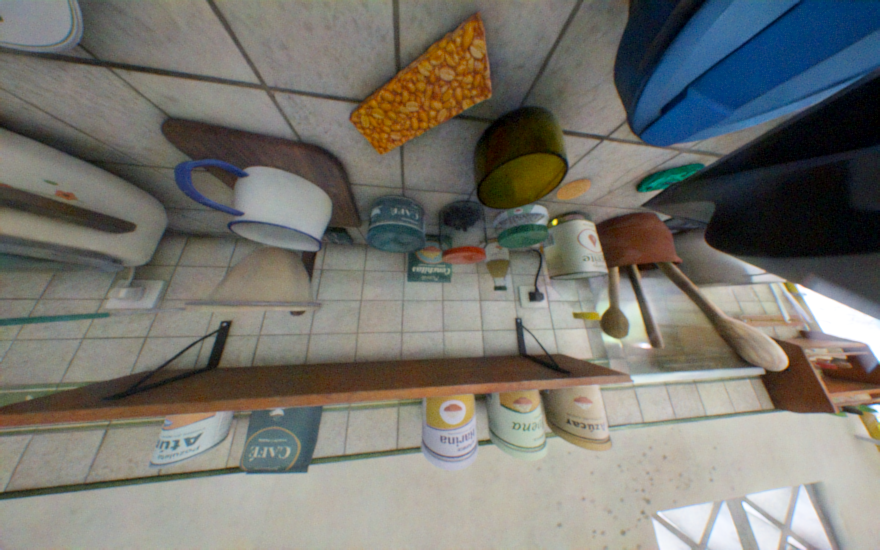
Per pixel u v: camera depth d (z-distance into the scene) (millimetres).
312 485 340
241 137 168
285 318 404
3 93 141
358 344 409
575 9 102
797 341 544
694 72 60
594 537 378
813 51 54
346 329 415
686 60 57
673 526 429
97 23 106
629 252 310
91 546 285
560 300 514
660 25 55
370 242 290
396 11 103
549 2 99
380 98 136
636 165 214
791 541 482
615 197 277
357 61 123
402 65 125
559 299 513
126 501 303
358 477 352
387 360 408
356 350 407
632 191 262
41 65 125
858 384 506
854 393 463
